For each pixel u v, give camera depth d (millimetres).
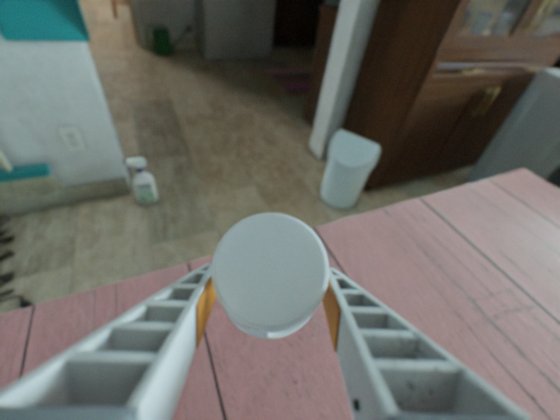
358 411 74
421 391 72
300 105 2573
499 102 1583
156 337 82
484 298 413
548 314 406
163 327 82
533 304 416
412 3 1187
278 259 114
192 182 1599
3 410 54
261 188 1633
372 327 97
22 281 1061
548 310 411
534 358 355
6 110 1035
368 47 1459
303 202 1587
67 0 886
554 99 1402
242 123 2186
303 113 2454
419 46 1197
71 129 1162
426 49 1171
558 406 317
